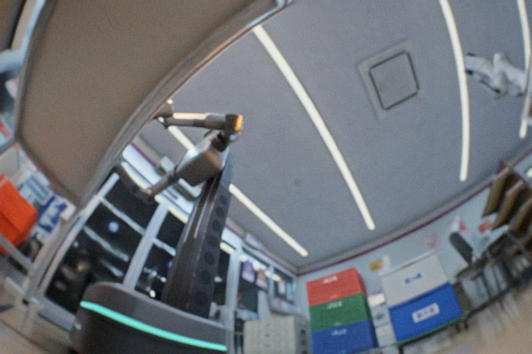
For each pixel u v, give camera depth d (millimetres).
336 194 3490
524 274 836
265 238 4302
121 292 326
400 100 2342
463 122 2488
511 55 1469
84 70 460
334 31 1888
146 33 433
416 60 1965
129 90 541
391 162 3059
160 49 472
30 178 920
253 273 3658
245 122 2631
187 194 3012
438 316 904
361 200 3563
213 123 804
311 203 3619
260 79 2273
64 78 455
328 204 3647
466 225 3119
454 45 1734
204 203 985
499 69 661
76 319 285
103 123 605
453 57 1863
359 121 2618
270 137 2781
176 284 638
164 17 411
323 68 2182
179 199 2866
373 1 1599
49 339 178
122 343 242
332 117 2591
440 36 1717
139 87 540
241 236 3874
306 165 3088
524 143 2608
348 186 3362
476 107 2290
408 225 4160
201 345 393
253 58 2107
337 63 2135
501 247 879
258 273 3792
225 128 804
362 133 2735
